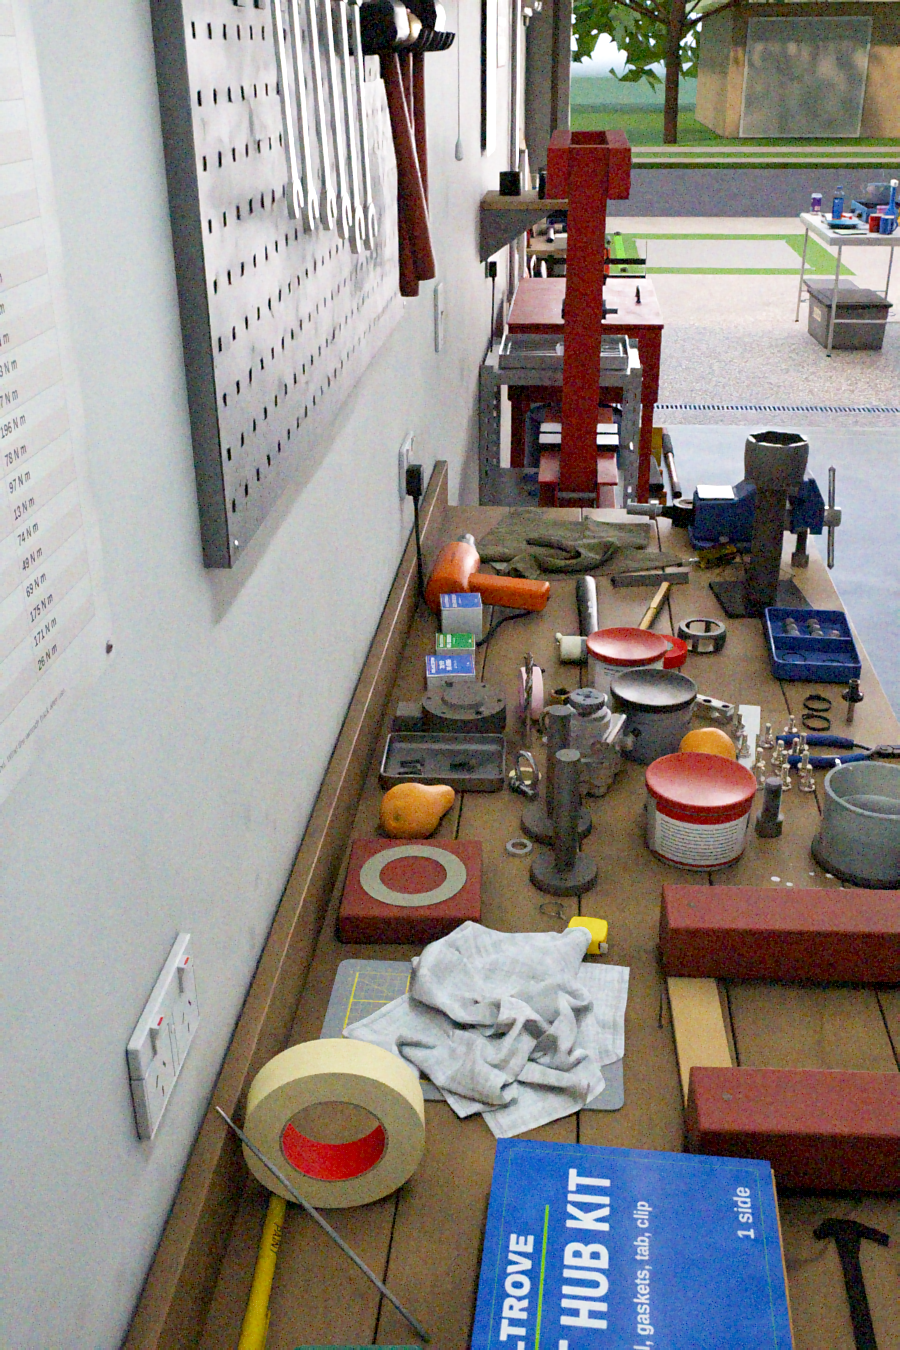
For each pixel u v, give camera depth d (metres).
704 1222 0.913
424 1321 0.912
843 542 4.949
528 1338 0.831
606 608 2.067
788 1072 1.032
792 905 1.233
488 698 1.695
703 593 2.121
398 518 1.981
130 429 0.765
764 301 9.618
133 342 0.766
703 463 5.897
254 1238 0.977
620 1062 1.139
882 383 7.266
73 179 0.667
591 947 1.275
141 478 0.788
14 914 0.623
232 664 1.018
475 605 1.947
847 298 8.107
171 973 0.854
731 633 1.976
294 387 1.118
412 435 2.048
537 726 1.710
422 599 2.082
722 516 2.283
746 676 1.841
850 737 1.677
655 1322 0.841
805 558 2.218
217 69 0.851
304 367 1.164
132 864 0.794
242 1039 1.042
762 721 1.718
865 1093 1.011
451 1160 1.044
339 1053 0.961
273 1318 0.915
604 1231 0.906
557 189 2.673
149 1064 0.811
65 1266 0.704
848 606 4.385
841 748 1.651
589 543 2.255
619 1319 0.843
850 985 1.235
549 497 3.042
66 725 0.681
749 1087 1.018
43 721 0.648
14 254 0.597
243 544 0.960
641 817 1.506
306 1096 0.951
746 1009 1.205
